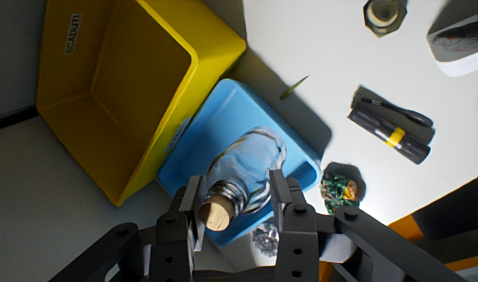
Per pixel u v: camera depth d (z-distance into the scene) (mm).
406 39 301
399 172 362
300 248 83
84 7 453
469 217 850
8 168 490
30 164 518
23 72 502
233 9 393
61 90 566
